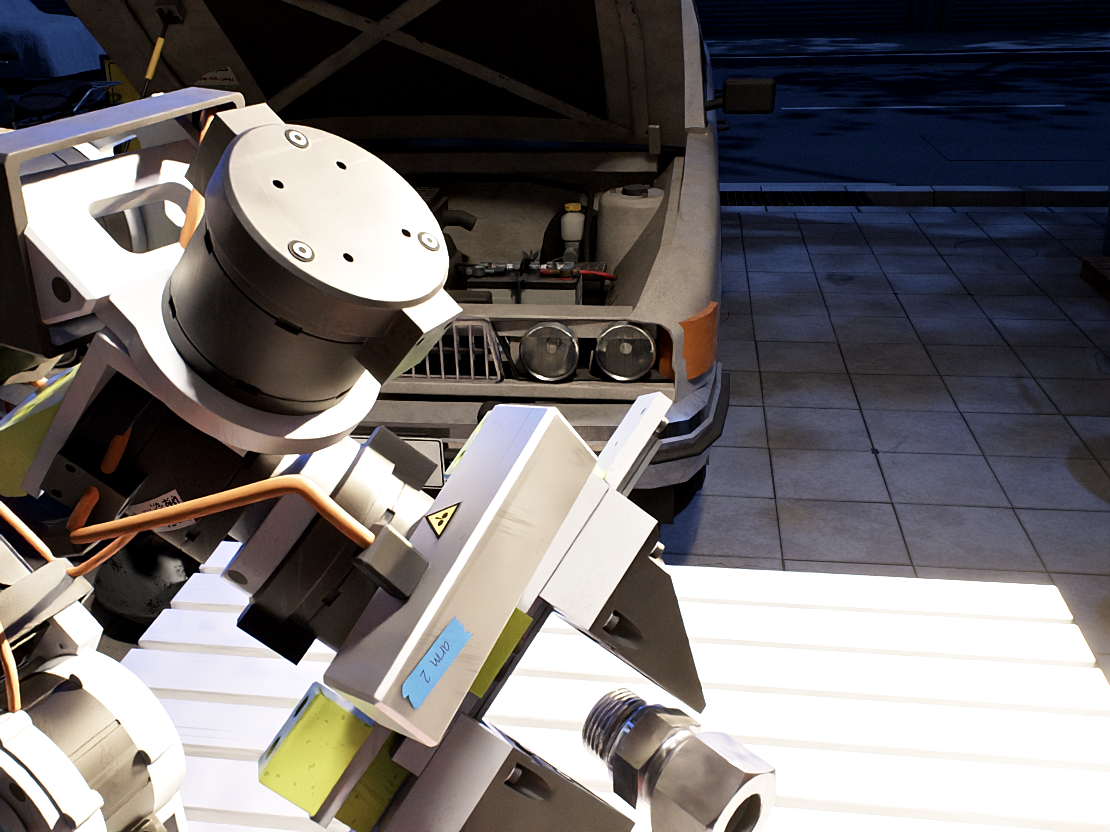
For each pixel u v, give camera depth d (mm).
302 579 295
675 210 2323
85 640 445
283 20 2324
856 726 659
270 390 260
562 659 730
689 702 356
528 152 2732
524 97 2511
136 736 428
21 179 265
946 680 697
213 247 247
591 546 328
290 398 264
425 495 326
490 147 2729
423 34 2341
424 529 270
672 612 346
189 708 694
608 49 2321
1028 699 677
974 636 740
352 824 310
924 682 696
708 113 3101
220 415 257
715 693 692
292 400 266
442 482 1986
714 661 723
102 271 262
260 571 298
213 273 245
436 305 256
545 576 322
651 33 2246
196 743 663
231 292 244
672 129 2573
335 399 277
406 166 2793
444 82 2508
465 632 255
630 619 336
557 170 2740
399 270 253
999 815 590
